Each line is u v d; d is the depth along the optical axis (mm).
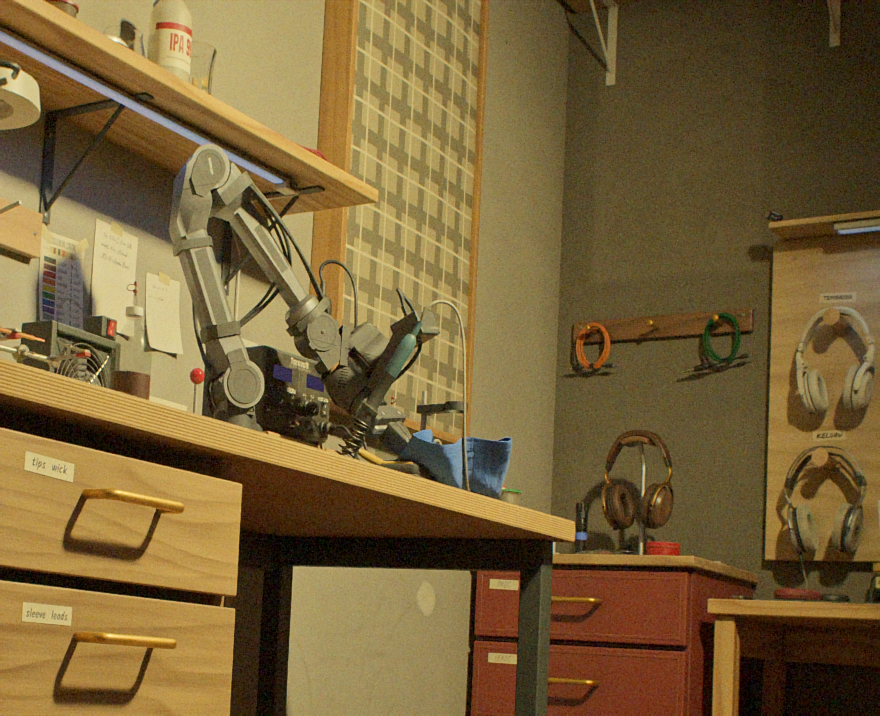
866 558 3385
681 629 3199
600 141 3889
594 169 3891
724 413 3635
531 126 3786
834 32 3561
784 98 3623
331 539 2701
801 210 3574
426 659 3350
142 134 2442
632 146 3836
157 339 2591
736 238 3658
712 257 3689
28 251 2316
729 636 3180
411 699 3297
